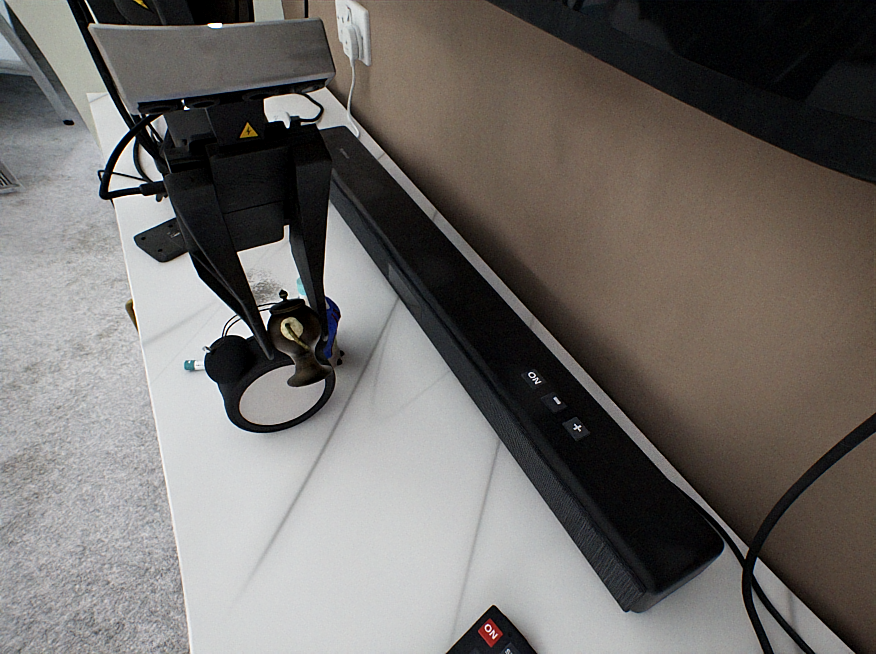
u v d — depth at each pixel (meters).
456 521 0.467
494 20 0.591
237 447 0.510
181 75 0.219
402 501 0.478
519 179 0.642
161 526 1.175
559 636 0.407
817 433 0.402
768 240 0.386
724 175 0.401
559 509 0.452
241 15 0.302
